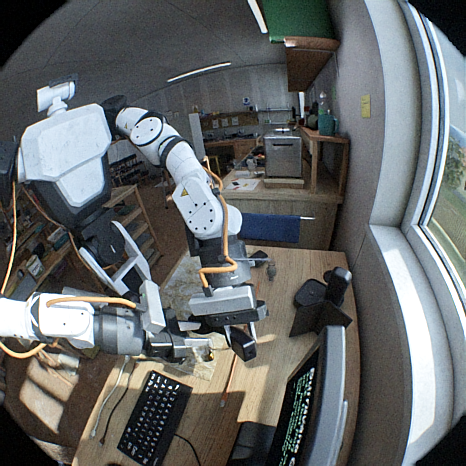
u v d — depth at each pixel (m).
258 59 2.366
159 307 0.249
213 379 0.357
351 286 0.522
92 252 0.428
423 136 0.234
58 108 0.206
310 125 0.853
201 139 2.408
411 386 0.114
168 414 0.259
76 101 1.712
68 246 0.878
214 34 1.248
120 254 0.504
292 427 0.103
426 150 0.238
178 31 1.006
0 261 1.719
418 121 0.227
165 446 0.182
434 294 0.220
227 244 0.289
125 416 0.240
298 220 0.794
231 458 0.169
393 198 0.383
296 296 0.507
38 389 0.439
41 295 0.147
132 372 0.355
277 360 0.383
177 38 1.170
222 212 0.295
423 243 0.291
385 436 0.083
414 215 0.338
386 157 0.330
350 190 0.631
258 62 2.554
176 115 3.847
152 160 0.398
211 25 1.009
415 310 0.217
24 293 0.488
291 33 0.382
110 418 0.220
